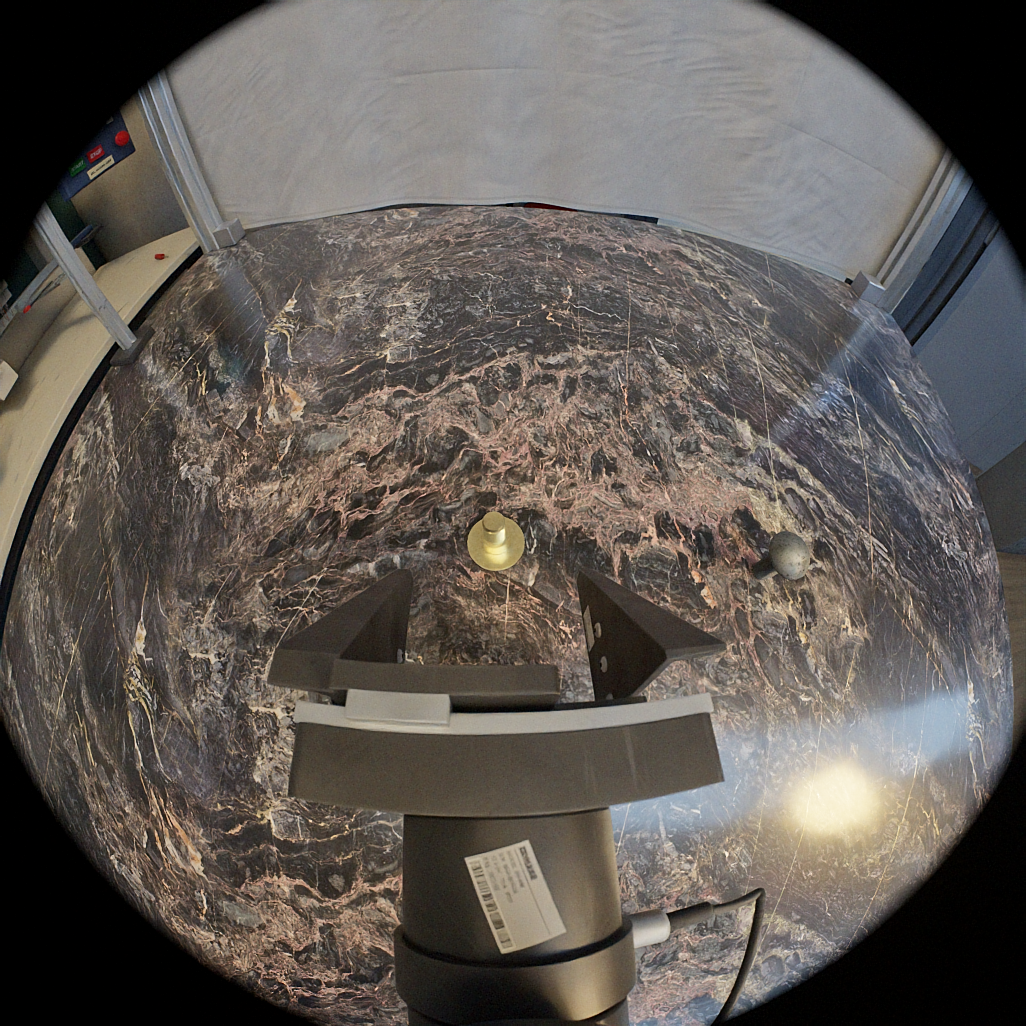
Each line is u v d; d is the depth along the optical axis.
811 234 0.398
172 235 0.577
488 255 0.390
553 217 0.440
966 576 0.225
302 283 0.379
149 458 0.274
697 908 0.063
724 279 0.389
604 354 0.319
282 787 0.173
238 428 0.286
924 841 0.123
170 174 0.308
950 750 0.156
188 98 0.233
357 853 0.159
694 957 0.120
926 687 0.187
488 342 0.323
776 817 0.163
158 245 0.563
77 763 0.145
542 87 0.307
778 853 0.151
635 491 0.262
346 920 0.135
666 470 0.269
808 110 0.232
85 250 0.638
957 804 0.128
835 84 0.182
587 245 0.405
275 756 0.181
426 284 0.365
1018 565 0.983
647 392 0.301
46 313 0.469
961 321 0.572
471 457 0.272
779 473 0.270
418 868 0.062
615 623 0.131
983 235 0.367
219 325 0.355
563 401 0.295
